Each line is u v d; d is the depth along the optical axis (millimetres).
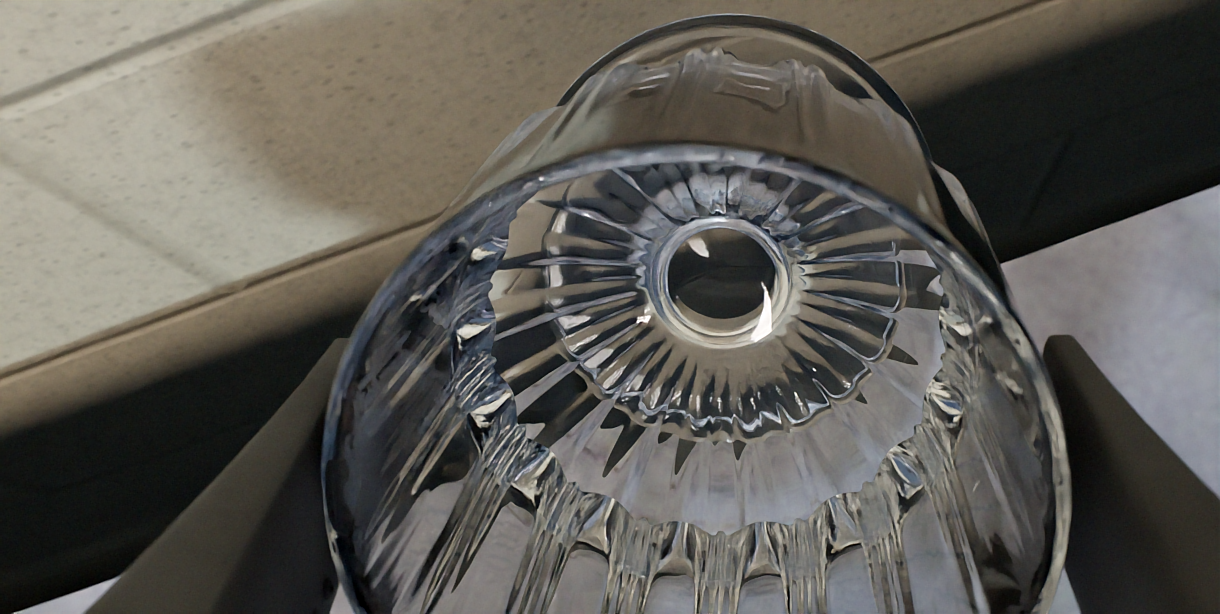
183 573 121
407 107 470
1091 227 1020
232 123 439
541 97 497
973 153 738
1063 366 154
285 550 133
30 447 693
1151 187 958
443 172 533
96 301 541
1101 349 424
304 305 625
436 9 413
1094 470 140
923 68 593
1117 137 802
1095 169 857
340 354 162
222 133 443
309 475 142
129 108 409
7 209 443
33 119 396
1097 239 431
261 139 456
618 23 461
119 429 713
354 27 408
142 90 401
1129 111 758
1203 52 699
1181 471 132
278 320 633
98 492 820
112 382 639
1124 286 427
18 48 360
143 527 949
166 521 954
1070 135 766
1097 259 430
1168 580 118
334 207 530
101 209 466
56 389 623
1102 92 708
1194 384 417
